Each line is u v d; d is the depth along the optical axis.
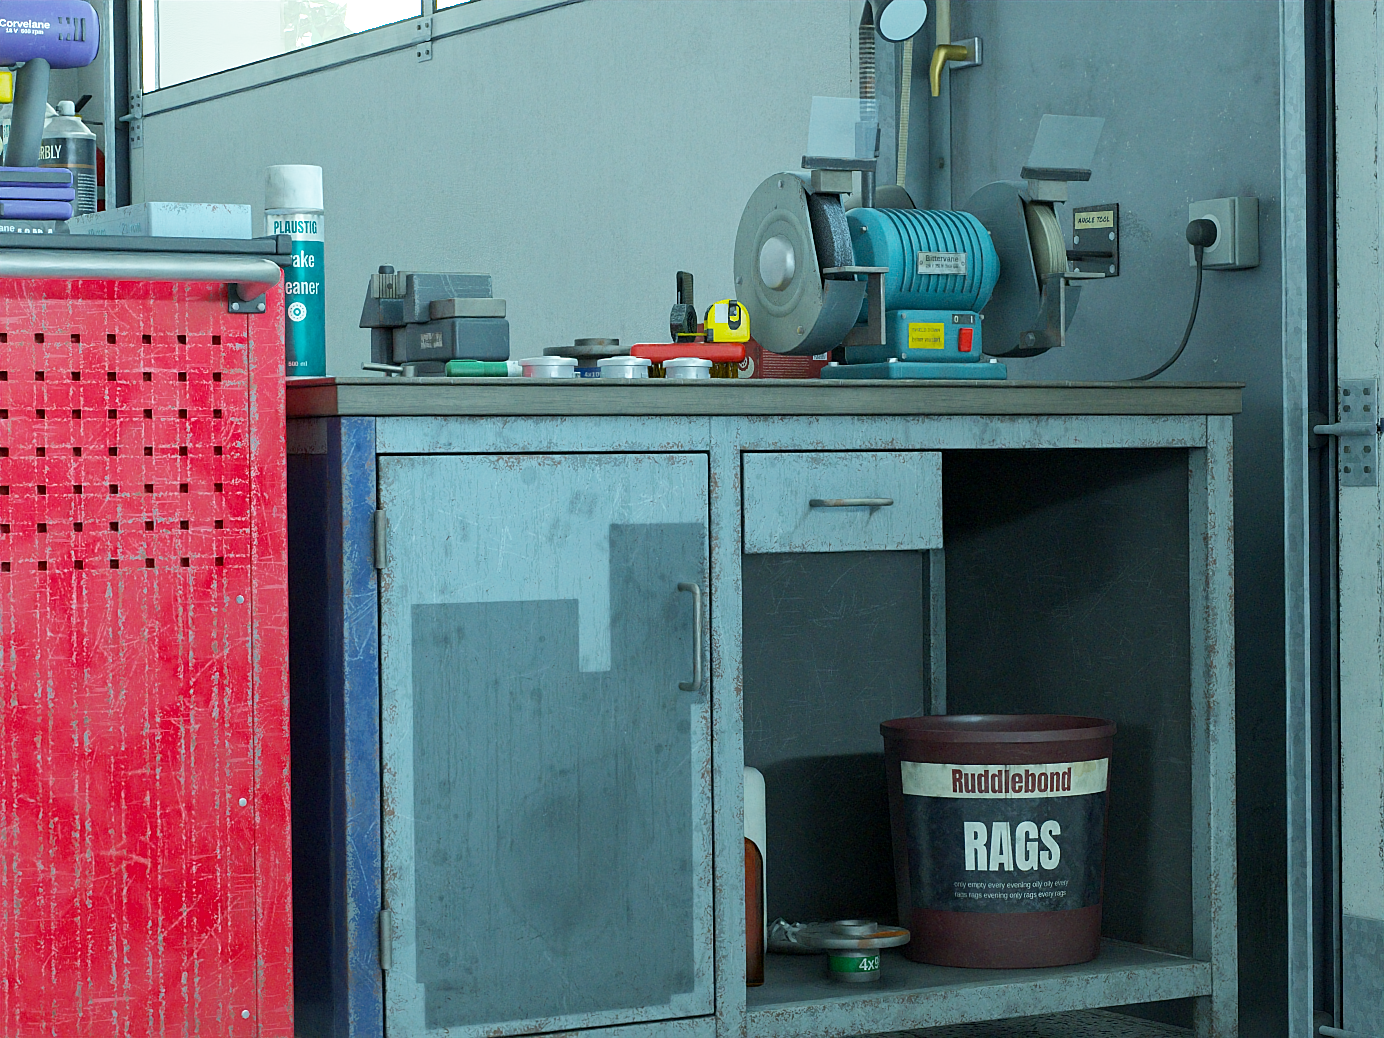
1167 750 4.161
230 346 3.424
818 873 4.494
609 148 5.667
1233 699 4.068
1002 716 4.279
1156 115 4.488
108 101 7.594
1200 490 4.059
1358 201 4.057
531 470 3.569
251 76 6.988
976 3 4.841
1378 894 4.047
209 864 3.415
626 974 3.633
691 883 3.675
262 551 3.442
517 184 5.960
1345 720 4.093
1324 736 4.140
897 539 3.813
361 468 3.468
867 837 4.534
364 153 6.513
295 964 3.591
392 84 6.399
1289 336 4.109
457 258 6.172
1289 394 4.111
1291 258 4.103
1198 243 4.304
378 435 3.480
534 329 5.914
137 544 3.373
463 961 3.531
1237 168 4.345
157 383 3.383
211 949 3.417
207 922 3.414
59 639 3.331
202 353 3.408
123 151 7.625
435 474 3.511
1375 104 4.028
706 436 3.684
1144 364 4.519
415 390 3.491
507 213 5.996
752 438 3.715
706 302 5.399
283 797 3.456
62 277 3.246
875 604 4.539
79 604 3.342
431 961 3.512
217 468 3.417
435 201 6.247
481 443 3.542
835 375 3.966
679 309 3.891
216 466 3.416
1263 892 4.325
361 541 3.469
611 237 5.667
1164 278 4.479
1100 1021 4.529
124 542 3.366
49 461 3.325
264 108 6.932
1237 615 4.360
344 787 3.465
